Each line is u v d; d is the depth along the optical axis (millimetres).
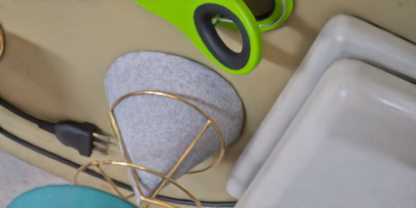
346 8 260
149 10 264
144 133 302
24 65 360
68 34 324
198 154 318
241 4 218
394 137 209
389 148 215
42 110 401
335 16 247
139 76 315
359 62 215
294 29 279
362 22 243
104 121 392
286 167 241
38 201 67
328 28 243
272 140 305
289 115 284
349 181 235
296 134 232
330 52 242
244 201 284
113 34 315
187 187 442
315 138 221
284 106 285
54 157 448
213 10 230
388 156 218
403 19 255
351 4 257
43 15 315
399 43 241
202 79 313
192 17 244
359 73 206
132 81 316
